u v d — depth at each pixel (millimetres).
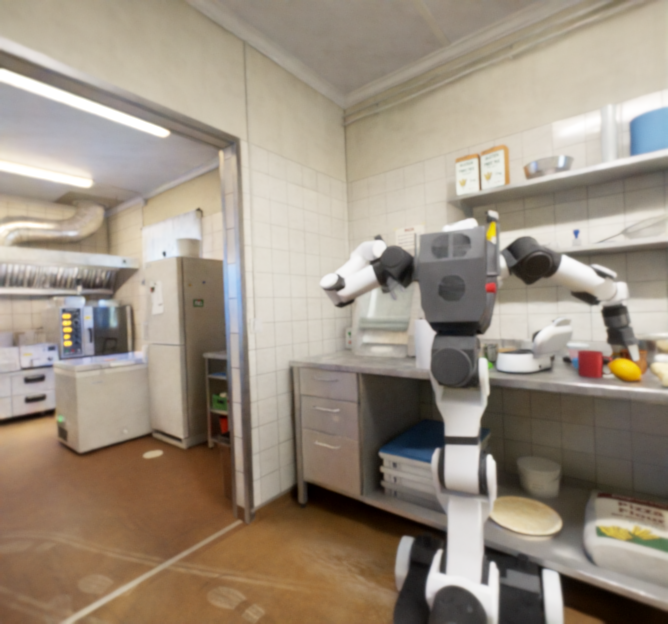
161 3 1734
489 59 2201
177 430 3250
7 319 4757
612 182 1853
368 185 2746
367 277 1398
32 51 1342
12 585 1656
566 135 1968
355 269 1534
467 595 1064
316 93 2610
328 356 2322
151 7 1696
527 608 1229
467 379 1060
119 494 2467
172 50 1771
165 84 1740
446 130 2374
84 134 3250
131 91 1617
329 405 2045
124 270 5338
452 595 1061
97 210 5118
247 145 2109
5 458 3184
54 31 1400
